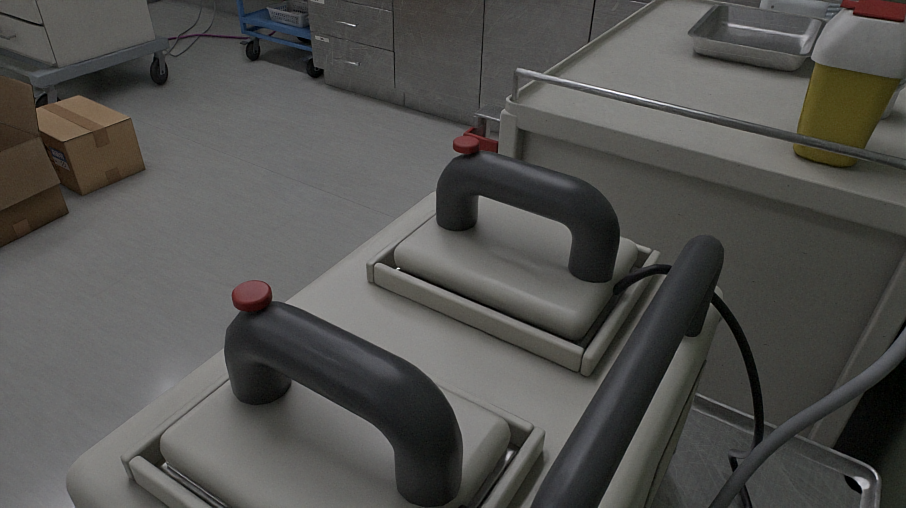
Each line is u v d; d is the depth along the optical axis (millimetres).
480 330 375
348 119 2994
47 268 2035
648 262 408
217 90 3230
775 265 700
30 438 1515
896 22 590
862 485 513
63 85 3229
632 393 247
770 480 515
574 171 778
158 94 3170
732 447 540
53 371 1686
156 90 3209
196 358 1737
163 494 273
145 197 2393
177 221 2270
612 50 956
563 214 359
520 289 366
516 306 364
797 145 681
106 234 2194
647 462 313
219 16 4232
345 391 242
